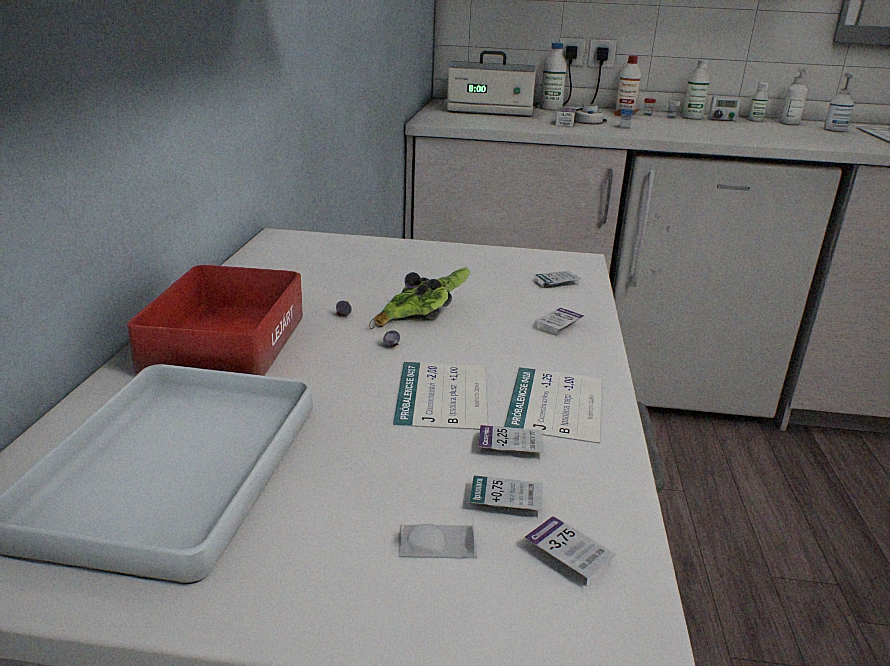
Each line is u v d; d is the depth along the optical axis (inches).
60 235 22.35
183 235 30.43
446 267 35.07
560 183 80.66
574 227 82.56
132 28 25.25
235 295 28.97
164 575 16.03
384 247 37.36
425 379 24.93
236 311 29.09
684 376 89.37
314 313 29.62
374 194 67.79
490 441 21.13
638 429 22.69
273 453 19.52
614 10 91.92
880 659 59.82
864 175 76.30
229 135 34.15
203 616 15.40
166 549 15.77
